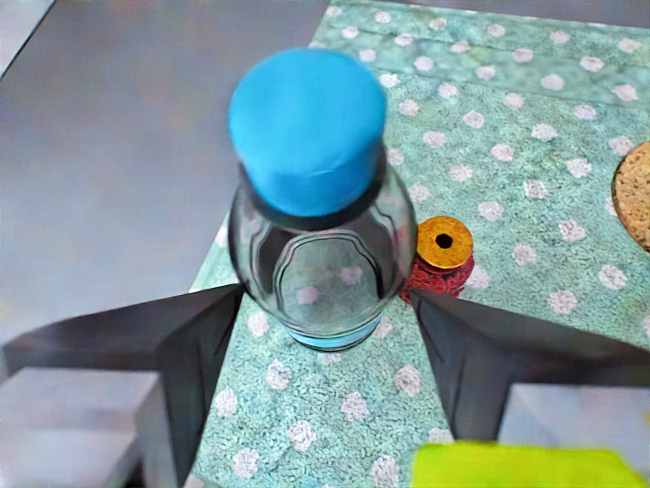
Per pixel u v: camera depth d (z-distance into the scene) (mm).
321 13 309
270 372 195
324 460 175
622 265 191
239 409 189
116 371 54
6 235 261
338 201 59
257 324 206
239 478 177
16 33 341
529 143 228
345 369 190
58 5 368
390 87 261
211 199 249
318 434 180
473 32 271
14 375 55
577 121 229
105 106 300
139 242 243
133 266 237
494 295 194
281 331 203
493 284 197
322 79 51
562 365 52
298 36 301
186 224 244
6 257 253
